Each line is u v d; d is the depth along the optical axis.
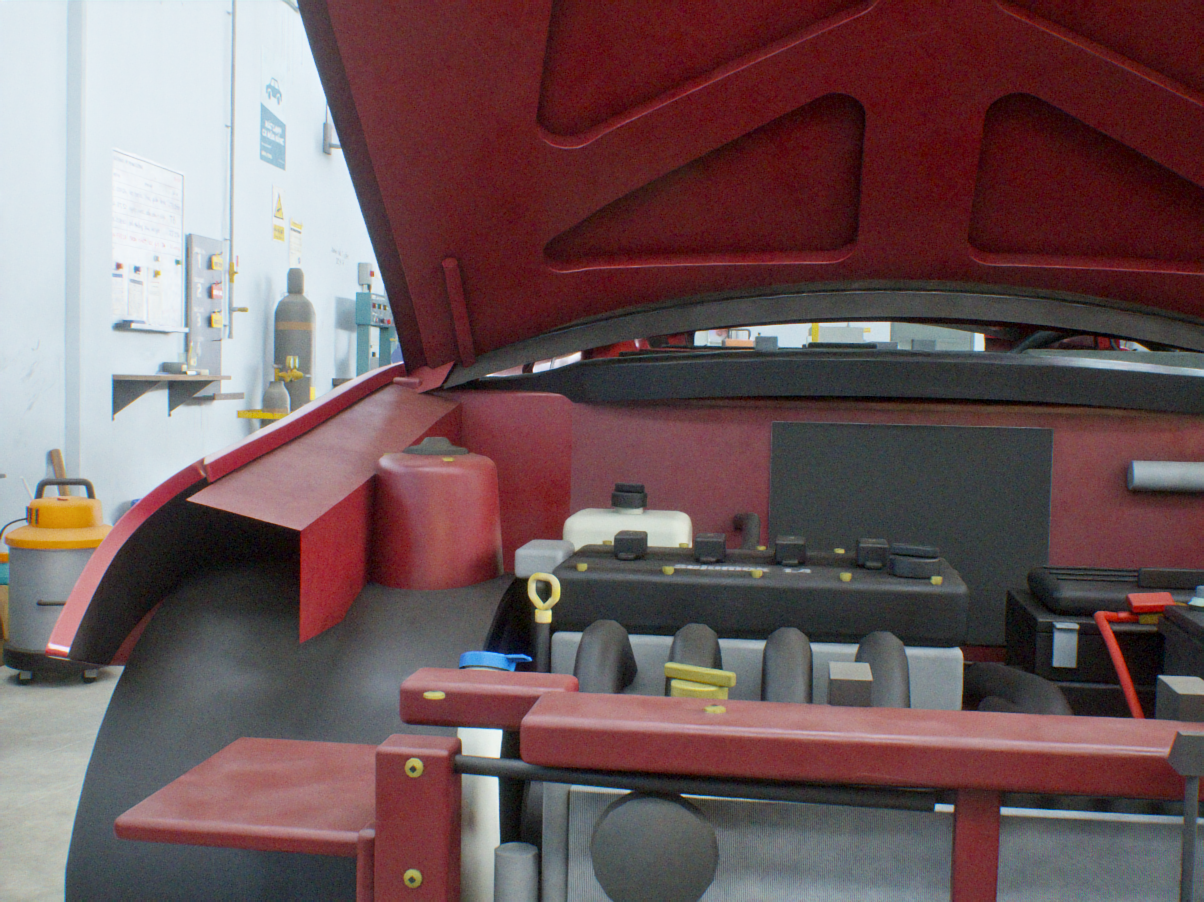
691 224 1.926
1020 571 1.931
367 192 1.863
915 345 4.239
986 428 1.928
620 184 1.845
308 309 7.517
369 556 1.602
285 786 1.171
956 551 1.941
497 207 1.858
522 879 1.060
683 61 1.735
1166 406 1.865
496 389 2.040
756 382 1.923
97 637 1.444
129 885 1.341
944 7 1.626
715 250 1.959
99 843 1.357
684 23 1.696
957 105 1.720
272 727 1.400
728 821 1.049
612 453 2.004
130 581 1.500
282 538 1.966
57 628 1.290
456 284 1.931
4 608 4.270
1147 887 1.011
